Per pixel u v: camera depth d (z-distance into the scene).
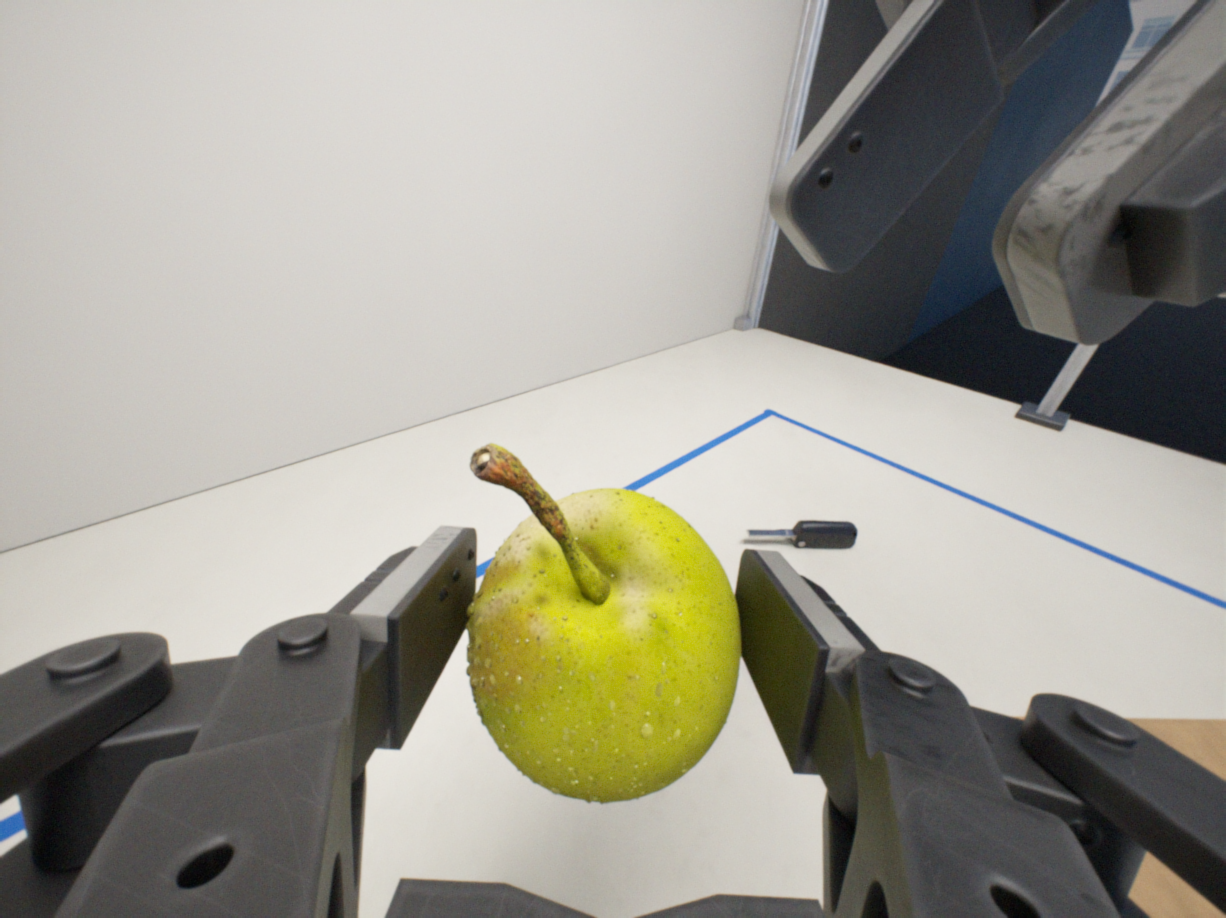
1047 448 0.644
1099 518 0.513
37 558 0.401
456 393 0.642
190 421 0.454
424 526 0.455
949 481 0.563
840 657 0.064
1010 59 0.076
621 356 0.841
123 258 0.378
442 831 0.252
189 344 0.429
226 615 0.360
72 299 0.370
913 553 0.453
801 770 0.068
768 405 0.723
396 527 0.452
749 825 0.260
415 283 0.542
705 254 0.878
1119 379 3.367
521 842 0.249
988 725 0.057
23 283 0.350
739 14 0.691
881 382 0.823
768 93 0.806
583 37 0.551
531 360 0.706
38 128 0.326
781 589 0.079
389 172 0.477
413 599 0.066
